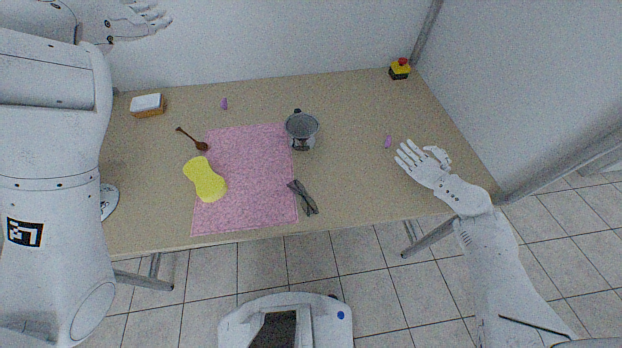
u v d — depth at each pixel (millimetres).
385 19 910
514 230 1433
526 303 291
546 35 545
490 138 726
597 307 1194
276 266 1344
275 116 914
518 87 623
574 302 1209
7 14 200
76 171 244
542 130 577
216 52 936
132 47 881
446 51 871
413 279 1289
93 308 305
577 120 506
